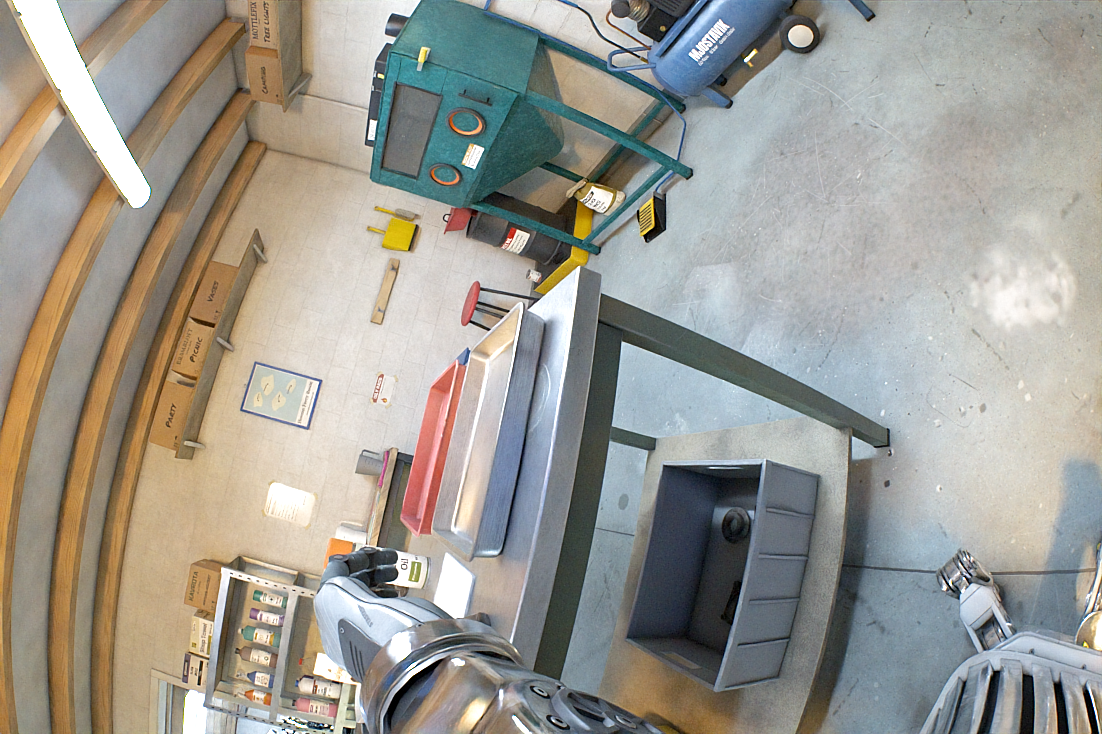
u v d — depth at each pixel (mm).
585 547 464
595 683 1421
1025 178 335
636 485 1627
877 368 760
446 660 121
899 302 714
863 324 818
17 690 1051
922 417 618
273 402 2596
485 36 1539
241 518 2418
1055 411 298
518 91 1505
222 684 2148
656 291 1831
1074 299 254
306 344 2727
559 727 77
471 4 1600
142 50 1233
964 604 305
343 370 2761
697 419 1391
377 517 2174
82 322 1587
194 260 2545
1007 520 364
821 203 986
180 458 2196
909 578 545
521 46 1580
